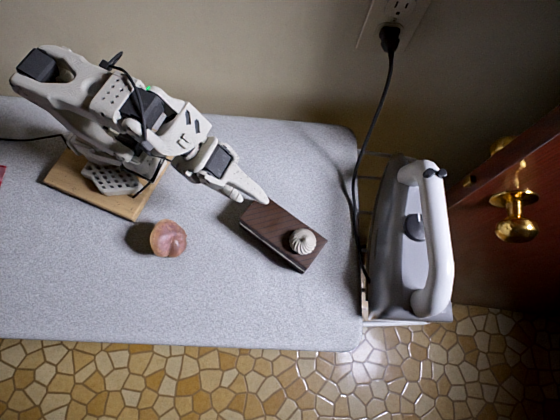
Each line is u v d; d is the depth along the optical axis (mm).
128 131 378
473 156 815
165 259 552
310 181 616
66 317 513
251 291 548
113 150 442
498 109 656
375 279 550
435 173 503
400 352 1389
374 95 634
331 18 490
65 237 549
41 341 1289
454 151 798
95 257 543
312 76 596
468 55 541
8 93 668
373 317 539
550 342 1454
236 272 555
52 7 491
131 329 516
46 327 506
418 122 703
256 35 522
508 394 1375
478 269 967
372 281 559
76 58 400
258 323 534
